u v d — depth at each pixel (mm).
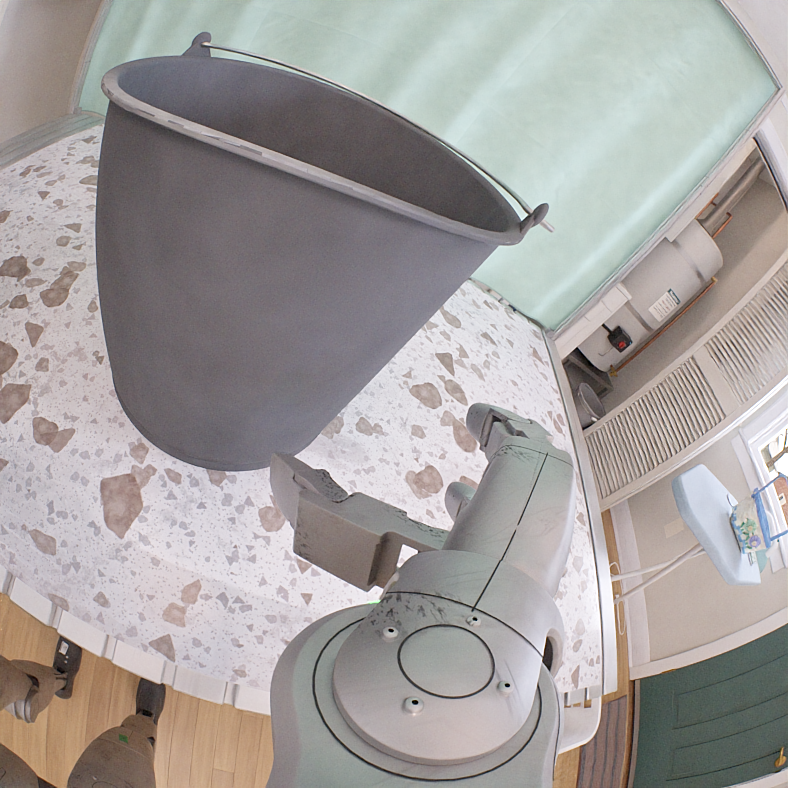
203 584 231
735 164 1019
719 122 395
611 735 977
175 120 80
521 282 826
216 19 388
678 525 1539
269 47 465
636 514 1852
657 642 1270
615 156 562
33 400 215
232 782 458
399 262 147
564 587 417
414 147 300
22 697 165
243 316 152
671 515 1616
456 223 132
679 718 836
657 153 523
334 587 286
